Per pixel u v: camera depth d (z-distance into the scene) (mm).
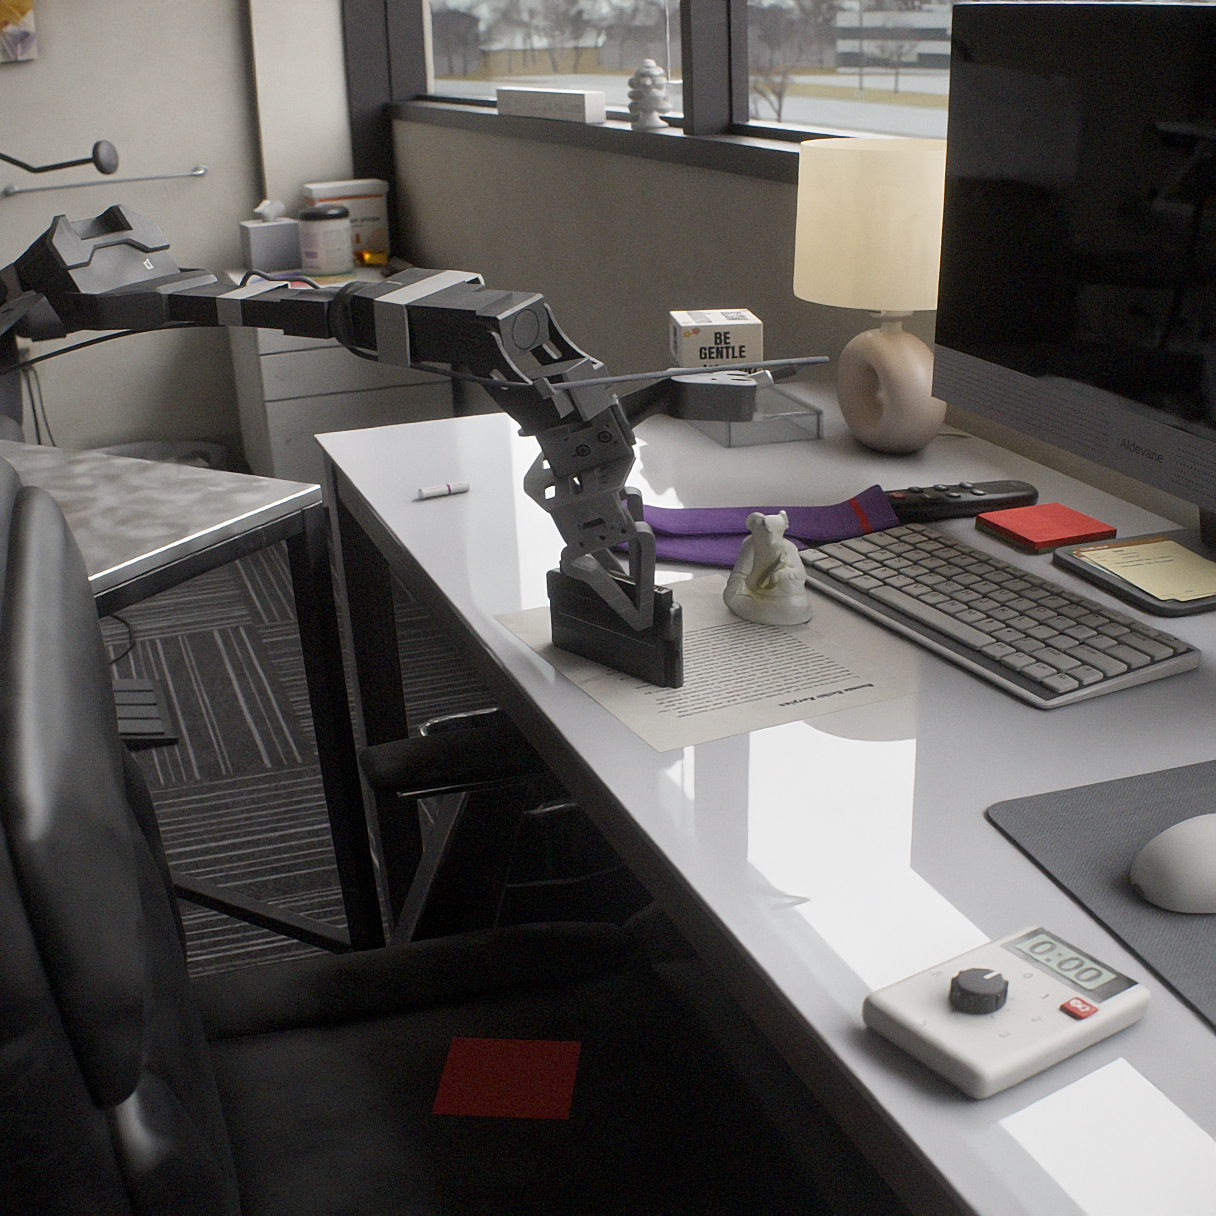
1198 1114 539
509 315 827
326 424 3264
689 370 843
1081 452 1082
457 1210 764
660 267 2182
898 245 1246
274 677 2602
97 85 3309
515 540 1184
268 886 1966
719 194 1945
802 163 1282
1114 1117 542
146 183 3454
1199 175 905
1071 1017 575
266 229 3396
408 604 2909
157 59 3329
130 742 2337
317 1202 770
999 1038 566
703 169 1973
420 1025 929
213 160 3484
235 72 3406
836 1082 618
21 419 2525
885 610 1013
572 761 894
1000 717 871
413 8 3398
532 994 966
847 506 1207
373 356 887
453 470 1370
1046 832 742
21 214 3383
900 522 1201
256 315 910
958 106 1134
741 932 674
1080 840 733
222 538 1203
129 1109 529
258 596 2970
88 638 650
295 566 1314
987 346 1167
